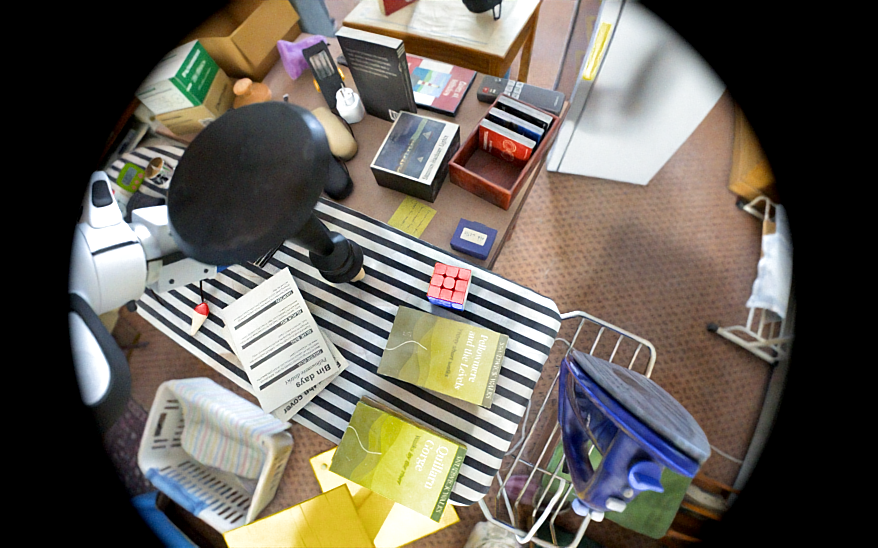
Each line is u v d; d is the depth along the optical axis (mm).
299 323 529
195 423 1145
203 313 543
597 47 793
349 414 500
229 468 1144
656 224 1294
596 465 811
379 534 1136
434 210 620
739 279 1203
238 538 625
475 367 471
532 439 1169
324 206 585
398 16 761
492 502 1134
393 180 601
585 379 373
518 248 1335
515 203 608
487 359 472
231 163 245
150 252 274
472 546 1004
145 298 589
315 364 511
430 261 541
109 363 202
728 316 1178
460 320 514
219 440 1152
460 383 468
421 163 576
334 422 499
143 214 281
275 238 231
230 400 1172
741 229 1247
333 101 677
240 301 550
